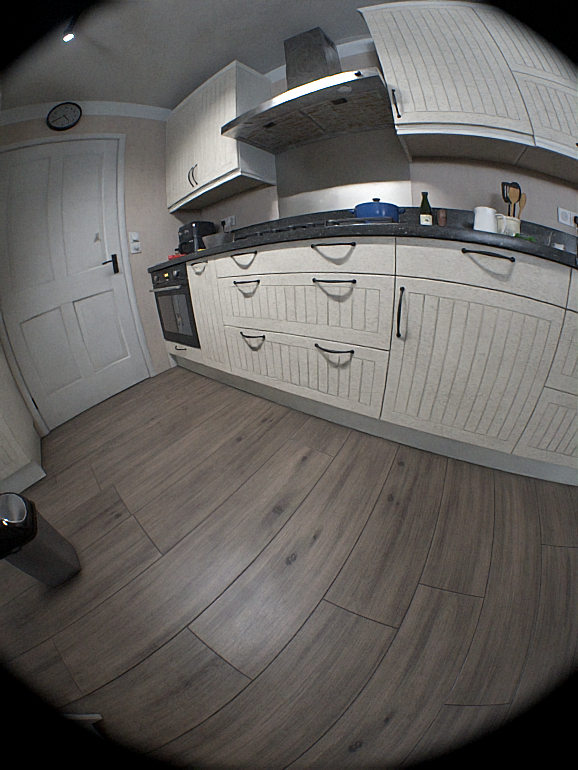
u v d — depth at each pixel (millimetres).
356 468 889
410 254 610
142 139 1013
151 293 1632
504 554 390
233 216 1590
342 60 550
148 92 684
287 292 936
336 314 852
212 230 1628
